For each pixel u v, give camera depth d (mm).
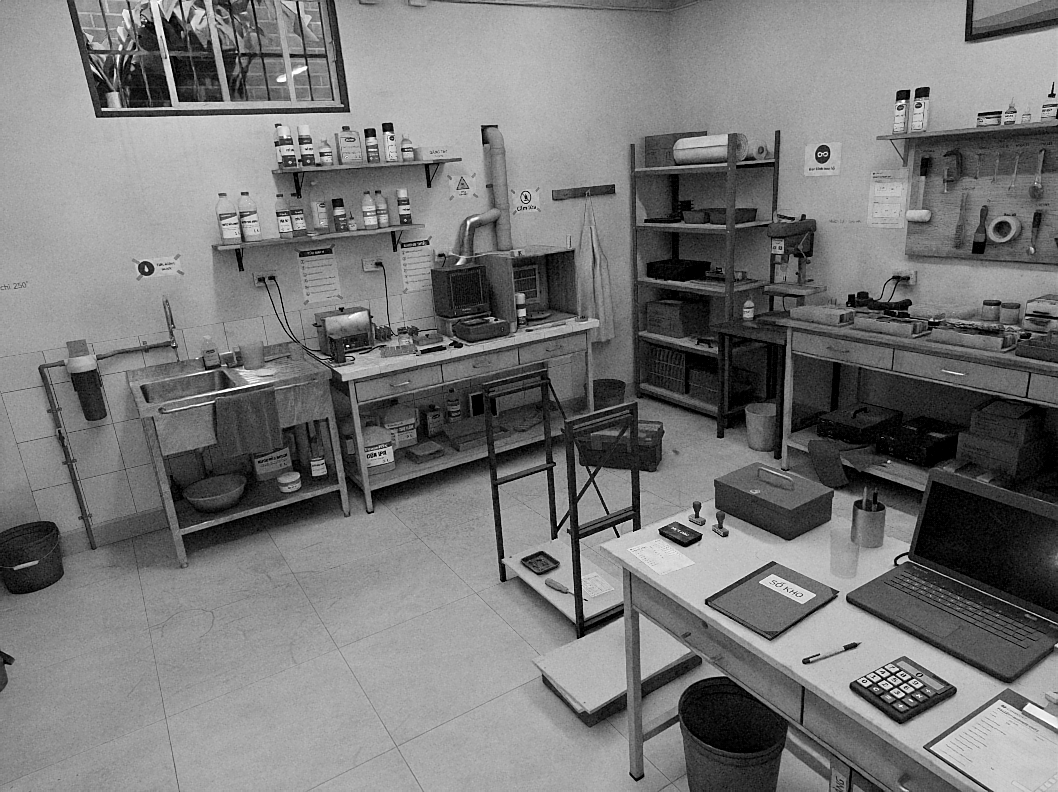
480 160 4329
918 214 3600
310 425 4080
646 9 4681
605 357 5189
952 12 3367
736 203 4678
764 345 4644
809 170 4169
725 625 1520
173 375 3660
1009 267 3393
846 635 1463
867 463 3508
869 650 1416
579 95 4588
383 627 2854
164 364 3653
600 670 2376
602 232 4925
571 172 4685
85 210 3348
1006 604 1498
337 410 4206
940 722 1233
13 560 3239
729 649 1586
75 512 3607
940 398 3810
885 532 3274
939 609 1497
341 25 3750
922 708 1251
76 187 3311
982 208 3375
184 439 3273
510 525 3589
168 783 2189
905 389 3965
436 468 3981
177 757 2286
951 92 3442
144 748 2334
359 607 3000
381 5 3832
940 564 1612
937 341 3103
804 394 4550
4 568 3256
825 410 4442
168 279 3591
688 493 3787
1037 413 3186
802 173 4216
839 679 1346
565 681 2338
